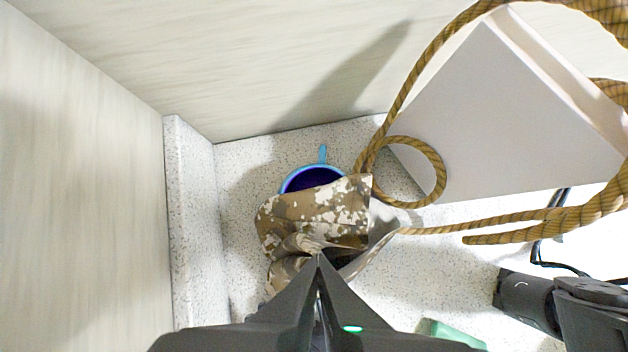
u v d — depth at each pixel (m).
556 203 0.295
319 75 0.221
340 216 0.229
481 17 0.187
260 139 0.321
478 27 0.138
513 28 0.133
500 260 0.281
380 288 0.275
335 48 0.189
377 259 0.283
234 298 0.275
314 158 0.314
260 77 0.207
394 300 0.272
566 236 0.286
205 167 0.279
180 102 0.220
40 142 0.116
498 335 0.262
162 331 0.176
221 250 0.279
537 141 0.144
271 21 0.153
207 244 0.245
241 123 0.285
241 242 0.290
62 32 0.133
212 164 0.304
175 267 0.199
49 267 0.110
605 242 0.284
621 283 0.189
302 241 0.138
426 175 0.274
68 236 0.121
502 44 0.132
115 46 0.149
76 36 0.137
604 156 0.121
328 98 0.266
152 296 0.173
